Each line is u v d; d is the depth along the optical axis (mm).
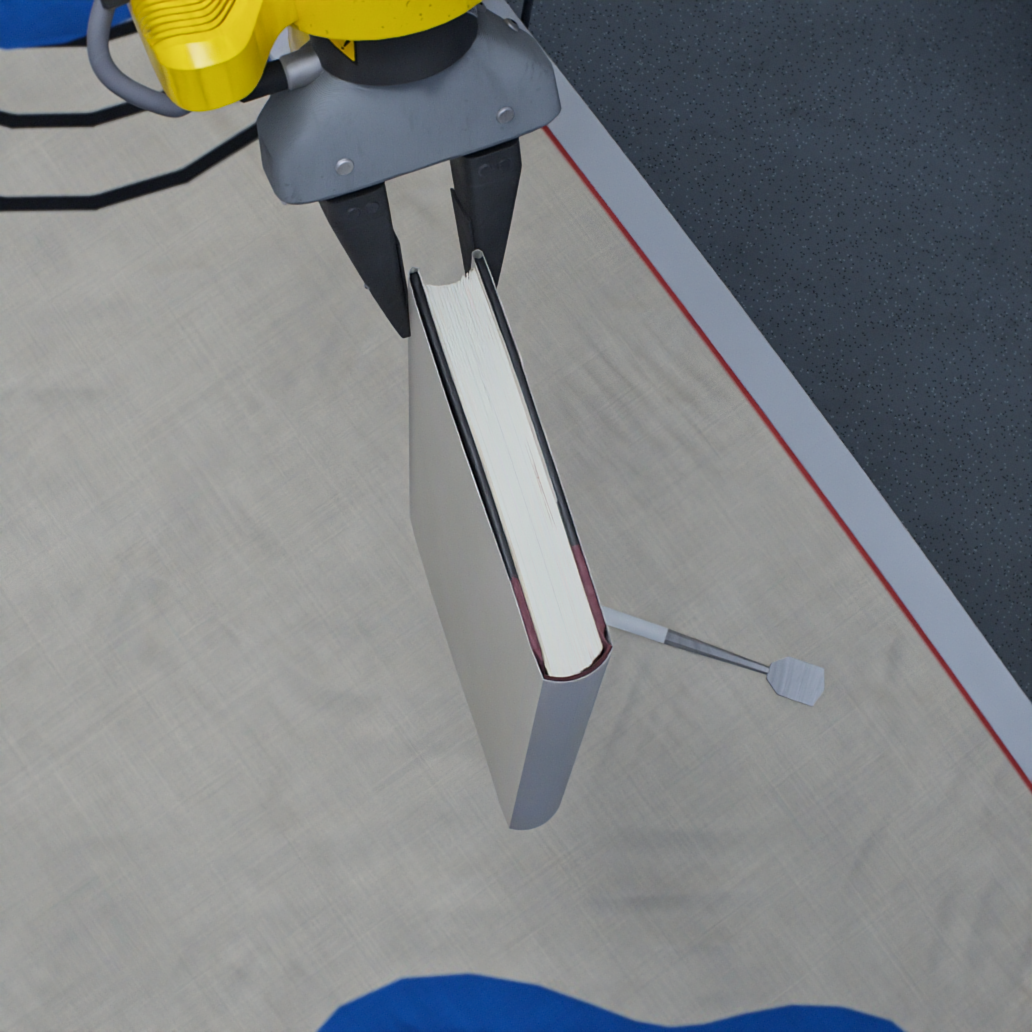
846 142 2046
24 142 1098
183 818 1034
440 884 1036
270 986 1020
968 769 1064
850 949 1042
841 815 1055
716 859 1047
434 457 645
